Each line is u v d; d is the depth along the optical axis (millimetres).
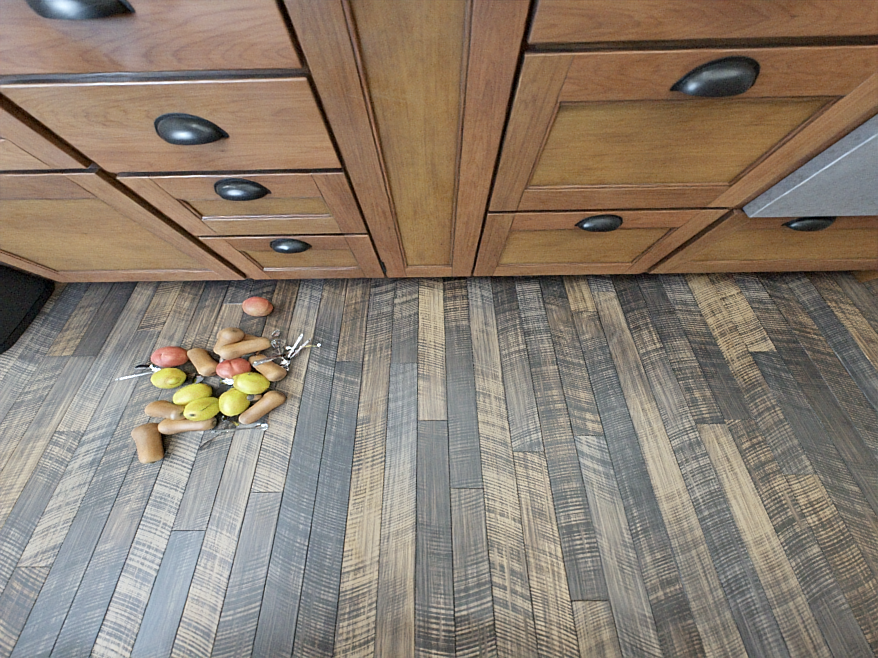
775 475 739
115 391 867
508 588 646
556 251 781
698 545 676
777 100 405
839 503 709
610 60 355
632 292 998
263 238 699
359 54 349
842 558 661
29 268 826
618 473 746
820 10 313
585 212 622
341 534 697
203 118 418
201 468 768
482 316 965
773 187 570
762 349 895
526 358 894
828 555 664
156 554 685
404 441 790
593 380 859
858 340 904
